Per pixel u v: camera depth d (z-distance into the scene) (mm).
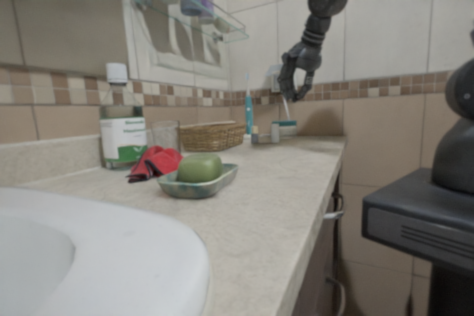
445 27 759
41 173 443
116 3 588
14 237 234
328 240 620
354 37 872
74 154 493
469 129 410
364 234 436
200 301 123
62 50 484
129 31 623
